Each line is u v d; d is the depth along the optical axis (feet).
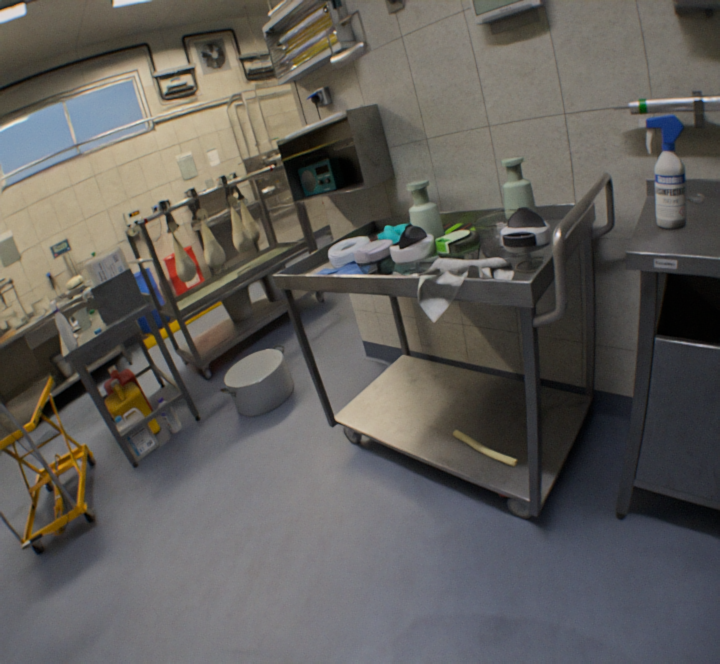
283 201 18.348
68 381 11.071
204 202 15.911
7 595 4.478
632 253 2.373
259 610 3.904
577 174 3.787
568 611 2.951
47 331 10.350
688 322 3.316
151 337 13.355
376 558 4.173
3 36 7.356
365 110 5.034
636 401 2.892
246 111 16.237
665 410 2.712
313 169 6.139
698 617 2.299
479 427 4.812
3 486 7.660
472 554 3.853
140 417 7.186
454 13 3.795
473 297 2.921
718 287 2.946
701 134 2.670
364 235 5.954
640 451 3.041
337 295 12.025
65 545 5.424
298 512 5.109
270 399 7.431
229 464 6.420
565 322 4.712
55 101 11.021
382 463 5.497
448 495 4.657
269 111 17.410
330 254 4.810
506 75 3.795
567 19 3.043
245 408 7.458
